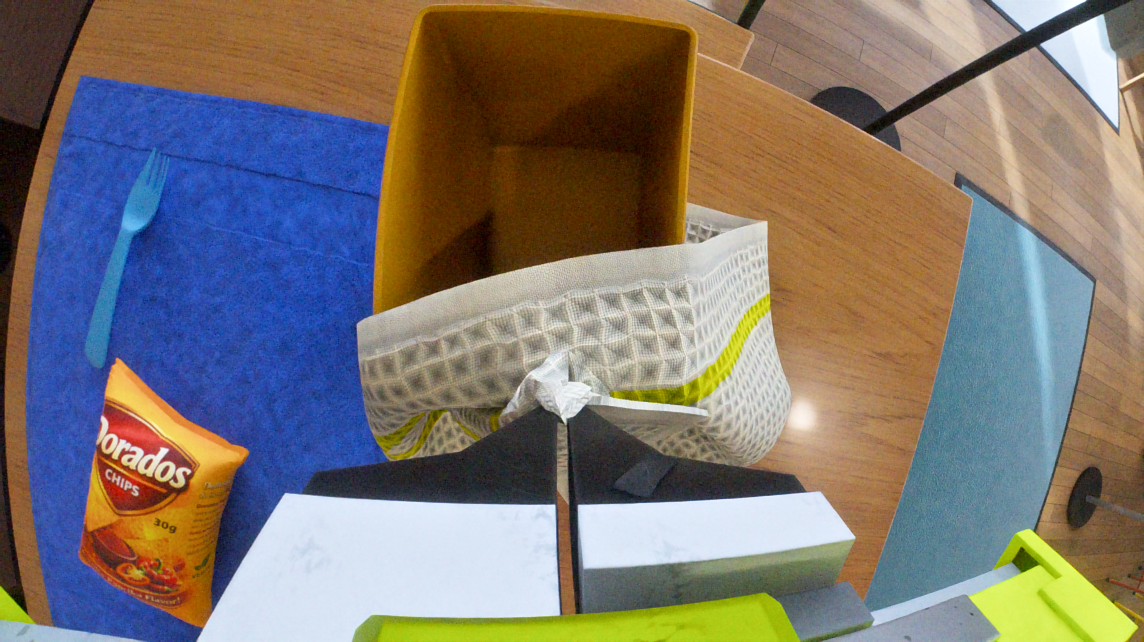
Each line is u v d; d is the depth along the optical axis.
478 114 0.181
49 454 0.111
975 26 1.249
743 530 0.058
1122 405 1.778
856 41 1.099
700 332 0.151
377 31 0.186
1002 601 0.066
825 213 0.303
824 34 1.064
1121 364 1.734
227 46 0.144
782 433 0.309
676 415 0.143
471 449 0.067
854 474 0.334
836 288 0.312
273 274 0.182
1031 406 1.481
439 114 0.135
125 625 0.136
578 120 0.201
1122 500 1.907
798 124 0.289
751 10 0.519
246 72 0.155
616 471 0.069
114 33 0.102
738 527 0.058
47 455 0.110
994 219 1.325
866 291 0.320
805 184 0.295
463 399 0.120
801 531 0.060
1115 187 1.617
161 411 0.133
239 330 0.176
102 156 0.114
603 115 0.197
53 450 0.113
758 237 0.253
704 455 0.284
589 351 0.126
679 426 0.156
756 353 0.234
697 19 0.523
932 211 0.335
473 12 0.107
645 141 0.233
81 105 0.099
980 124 1.283
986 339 1.357
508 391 0.122
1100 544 1.874
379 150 0.198
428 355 0.111
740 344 0.210
